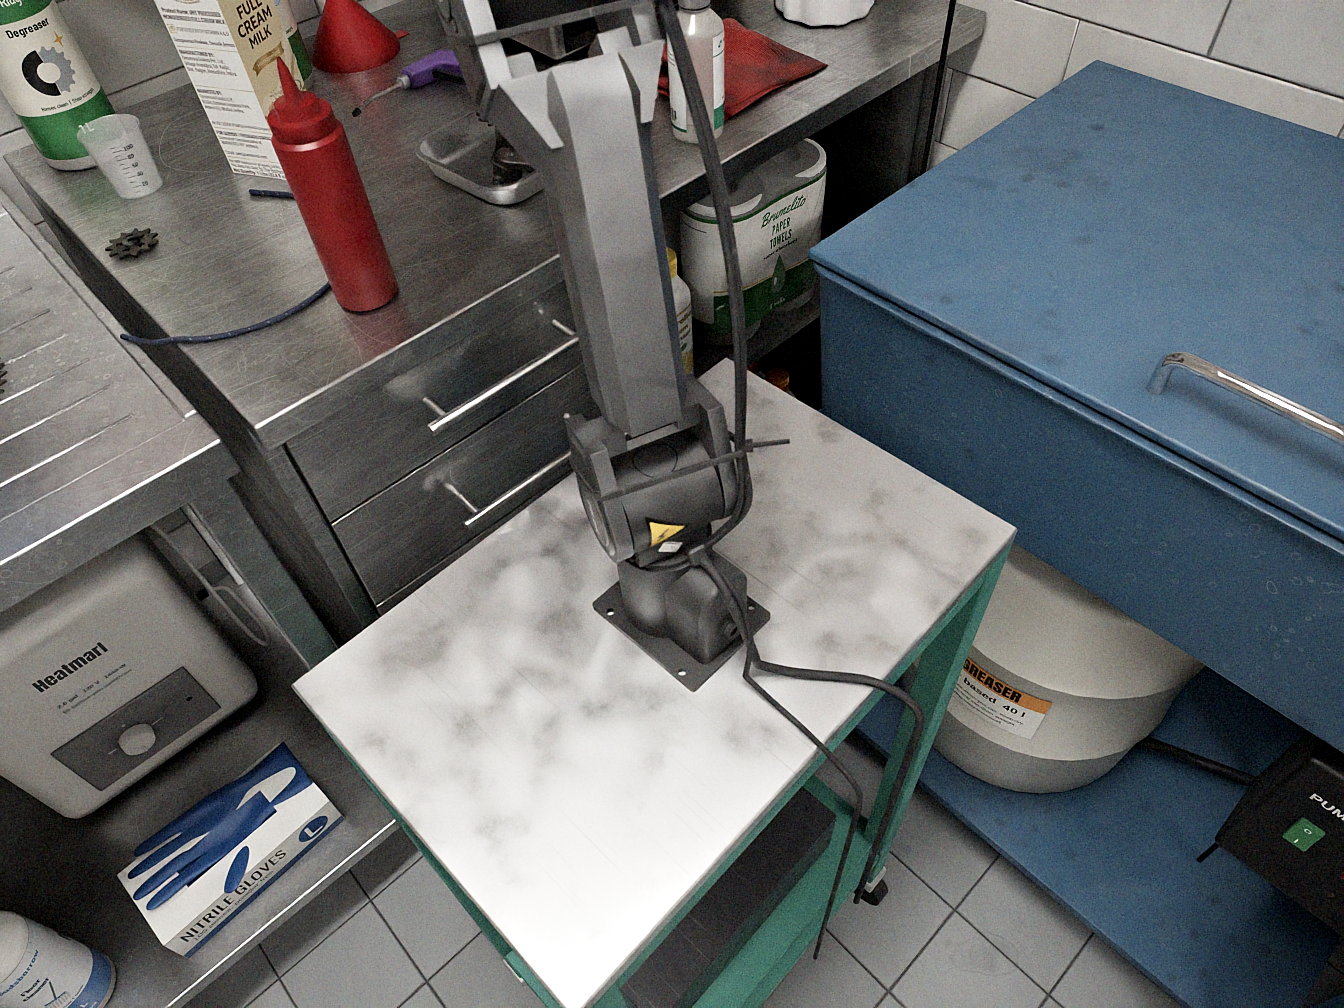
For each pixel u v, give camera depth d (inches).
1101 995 48.37
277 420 28.43
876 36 42.73
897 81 41.79
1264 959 44.90
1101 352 27.98
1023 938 50.34
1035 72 44.09
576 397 40.64
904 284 30.63
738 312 18.40
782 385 58.18
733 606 21.83
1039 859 48.51
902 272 31.06
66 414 29.56
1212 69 38.35
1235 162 34.23
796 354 67.77
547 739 22.88
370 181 36.88
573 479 28.44
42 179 38.41
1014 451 30.57
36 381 30.71
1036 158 35.15
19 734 43.50
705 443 20.76
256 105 34.85
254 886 46.20
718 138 37.56
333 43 42.83
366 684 24.17
